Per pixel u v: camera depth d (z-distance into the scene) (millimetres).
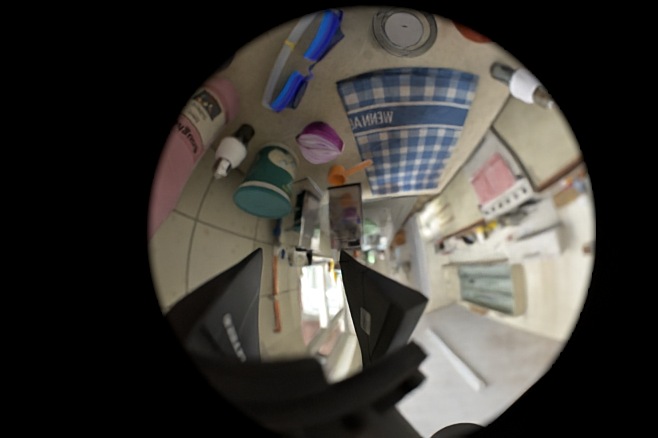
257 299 53
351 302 81
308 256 303
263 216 196
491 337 787
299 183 274
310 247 271
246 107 78
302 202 257
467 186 1212
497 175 659
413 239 3104
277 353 197
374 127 172
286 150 174
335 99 120
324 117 145
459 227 1496
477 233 1374
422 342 1221
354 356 862
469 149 213
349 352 860
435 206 2110
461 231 1426
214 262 120
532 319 500
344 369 627
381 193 374
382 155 238
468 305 1746
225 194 151
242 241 197
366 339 63
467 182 1196
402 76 88
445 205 1779
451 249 2006
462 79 73
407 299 51
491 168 700
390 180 327
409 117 154
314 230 298
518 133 398
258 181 130
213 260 119
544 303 417
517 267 790
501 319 956
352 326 1248
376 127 173
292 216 251
